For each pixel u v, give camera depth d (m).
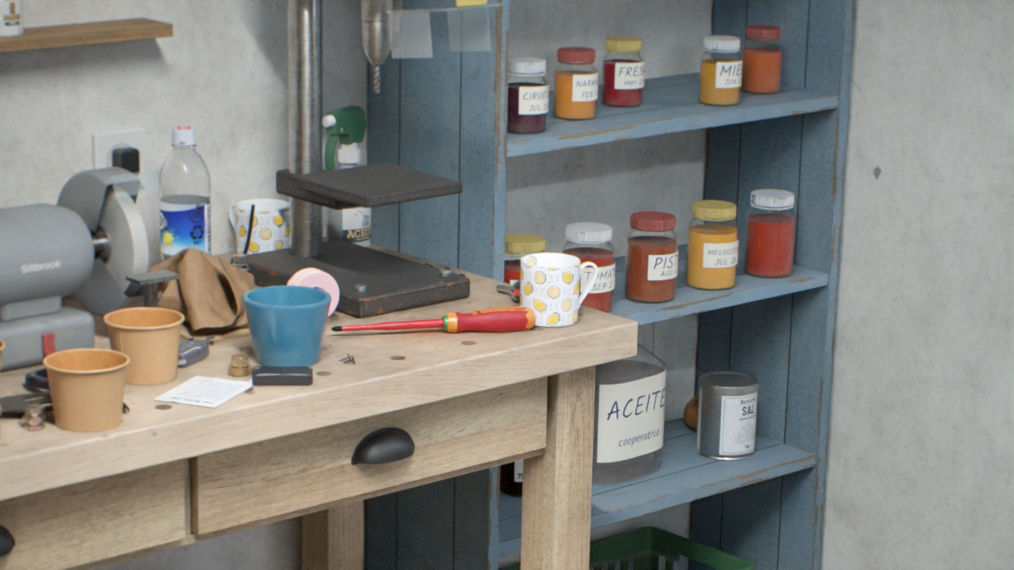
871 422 4.344
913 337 4.239
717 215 4.114
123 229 3.243
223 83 3.720
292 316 3.171
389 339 3.354
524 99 3.768
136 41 3.600
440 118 3.784
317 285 3.393
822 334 4.332
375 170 3.577
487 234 3.756
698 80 4.304
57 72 3.525
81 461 2.905
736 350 4.490
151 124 3.651
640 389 4.178
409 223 3.886
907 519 4.326
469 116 3.735
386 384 3.194
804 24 4.229
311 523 3.958
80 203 3.278
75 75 3.546
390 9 3.439
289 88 3.591
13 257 3.132
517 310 3.399
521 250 3.839
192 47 3.668
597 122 3.903
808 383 4.378
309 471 3.216
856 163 4.258
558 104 3.912
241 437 3.056
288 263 3.613
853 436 4.381
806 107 4.155
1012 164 4.020
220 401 3.059
